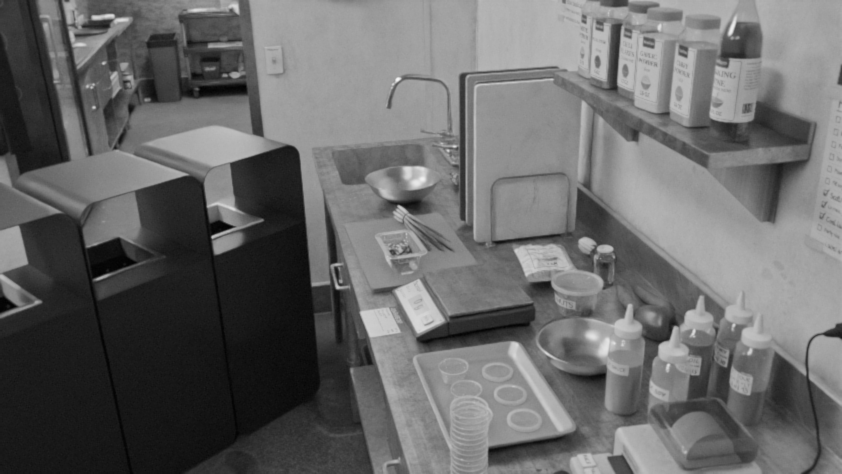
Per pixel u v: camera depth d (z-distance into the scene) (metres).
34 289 2.393
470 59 3.440
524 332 1.788
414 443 1.432
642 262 2.017
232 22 8.263
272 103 3.332
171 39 8.161
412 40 3.354
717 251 1.727
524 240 2.269
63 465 2.360
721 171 1.462
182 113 7.497
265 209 2.971
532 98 2.114
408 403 1.547
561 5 2.437
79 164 2.557
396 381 1.619
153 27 8.119
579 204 2.387
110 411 2.437
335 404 3.074
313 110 3.381
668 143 1.483
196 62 8.341
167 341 2.532
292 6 3.199
